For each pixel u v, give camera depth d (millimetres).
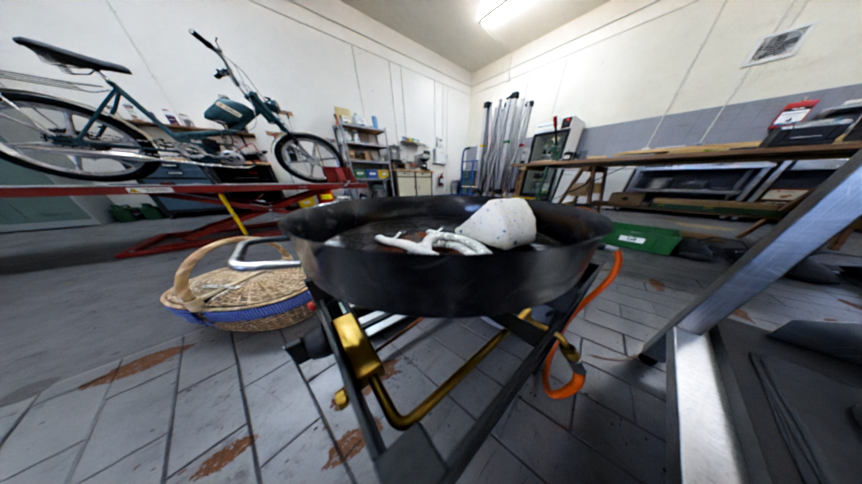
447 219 420
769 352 321
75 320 617
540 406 386
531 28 3030
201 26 2014
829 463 191
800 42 1817
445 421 361
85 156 1003
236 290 532
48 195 894
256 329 568
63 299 724
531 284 110
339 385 424
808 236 266
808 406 240
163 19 1873
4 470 300
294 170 1647
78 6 1623
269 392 410
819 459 194
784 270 289
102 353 500
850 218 242
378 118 3468
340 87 2946
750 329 370
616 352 507
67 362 476
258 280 583
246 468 302
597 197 2907
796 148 729
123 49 1812
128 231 1662
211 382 430
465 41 3318
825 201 249
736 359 308
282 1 2275
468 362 187
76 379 436
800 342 331
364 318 581
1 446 327
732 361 305
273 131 2679
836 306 693
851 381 275
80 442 332
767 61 1957
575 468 303
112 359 484
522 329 217
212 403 390
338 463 308
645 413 374
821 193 253
